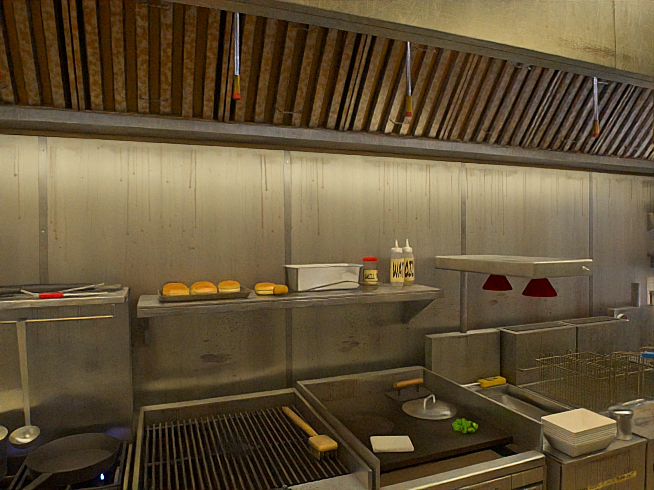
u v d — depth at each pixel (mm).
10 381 1414
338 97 1784
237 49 1353
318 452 1318
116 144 1686
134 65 1514
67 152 1626
